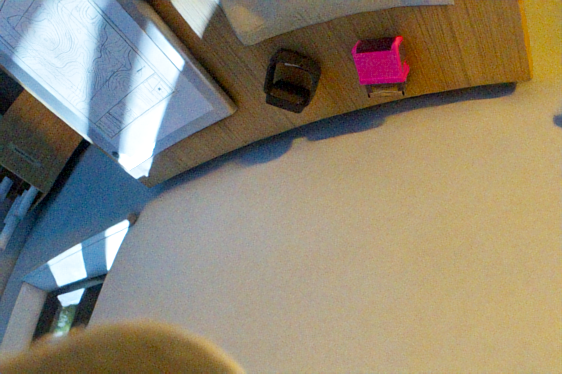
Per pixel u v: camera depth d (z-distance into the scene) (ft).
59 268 2.380
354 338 1.044
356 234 1.178
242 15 0.821
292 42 0.999
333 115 1.365
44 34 0.560
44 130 2.825
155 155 1.475
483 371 0.927
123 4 0.619
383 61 1.033
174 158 1.523
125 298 1.513
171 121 1.204
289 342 1.099
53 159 3.125
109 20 0.648
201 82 1.043
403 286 1.063
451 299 1.013
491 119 1.229
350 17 0.927
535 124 1.174
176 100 1.098
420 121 1.315
